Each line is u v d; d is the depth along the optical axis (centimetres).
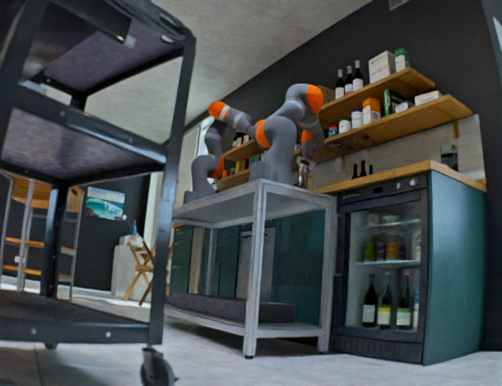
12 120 89.4
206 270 346.9
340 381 132.8
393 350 172.4
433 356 158.5
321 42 365.8
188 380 121.6
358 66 286.5
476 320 183.5
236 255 307.3
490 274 192.9
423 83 244.9
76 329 81.2
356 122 271.8
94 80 148.5
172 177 110.4
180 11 349.6
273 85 426.2
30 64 114.8
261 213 186.9
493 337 181.6
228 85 494.1
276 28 370.4
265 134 223.2
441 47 245.5
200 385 116.7
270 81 433.2
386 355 175.1
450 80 236.9
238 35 386.4
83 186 693.0
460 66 230.7
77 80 148.2
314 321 222.6
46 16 90.2
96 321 94.7
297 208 233.8
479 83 216.6
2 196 605.8
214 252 317.4
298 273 243.1
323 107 300.5
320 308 201.2
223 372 140.0
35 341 72.1
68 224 667.7
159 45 124.4
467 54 225.8
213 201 226.6
